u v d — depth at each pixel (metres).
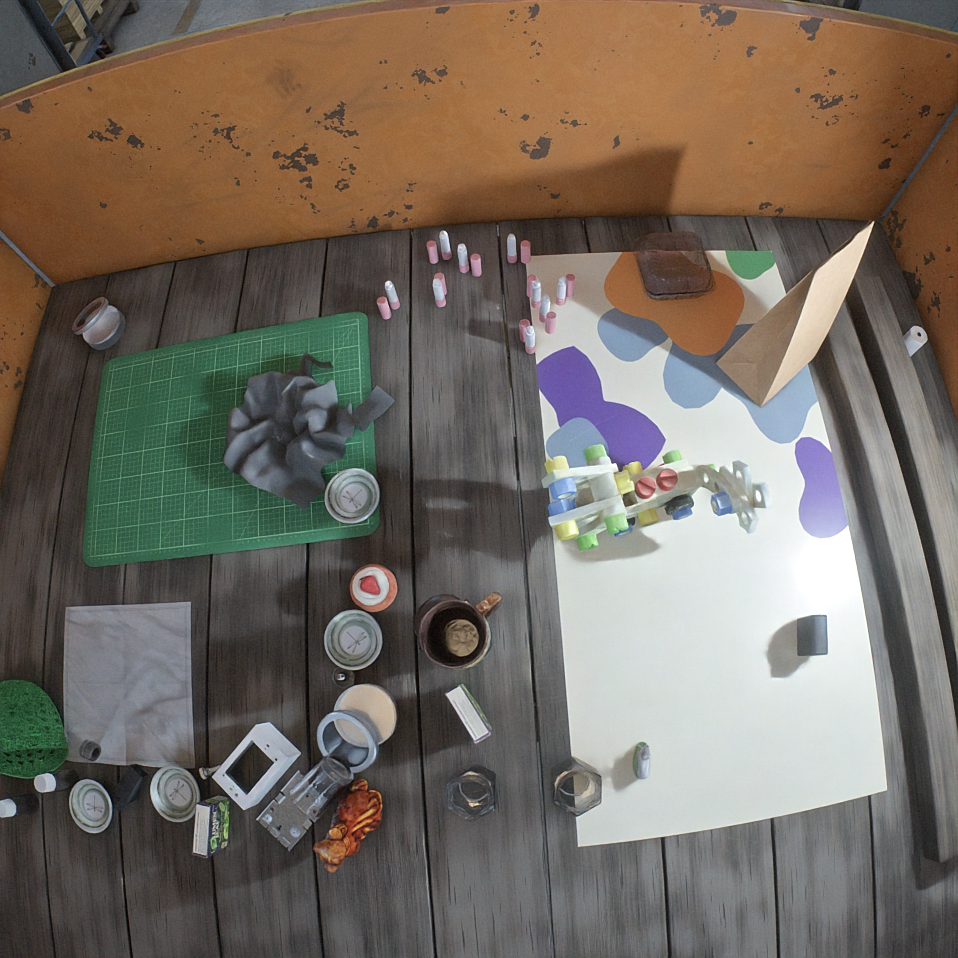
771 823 0.825
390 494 1.022
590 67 0.872
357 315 1.145
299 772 0.864
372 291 1.166
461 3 0.753
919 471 0.959
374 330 1.134
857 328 1.125
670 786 0.847
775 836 0.810
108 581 0.975
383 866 0.814
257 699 0.906
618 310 1.137
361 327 1.135
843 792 0.826
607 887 0.796
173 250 1.193
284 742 0.864
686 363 1.095
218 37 0.755
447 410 1.073
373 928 0.778
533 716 0.893
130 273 1.215
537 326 1.127
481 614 0.794
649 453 1.035
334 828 0.723
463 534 0.996
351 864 0.815
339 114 0.926
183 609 0.957
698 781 0.848
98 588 0.970
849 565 0.956
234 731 0.888
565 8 0.766
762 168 1.089
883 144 1.001
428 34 0.797
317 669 0.923
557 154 1.056
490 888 0.801
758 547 0.973
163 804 0.831
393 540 0.994
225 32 0.759
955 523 0.923
